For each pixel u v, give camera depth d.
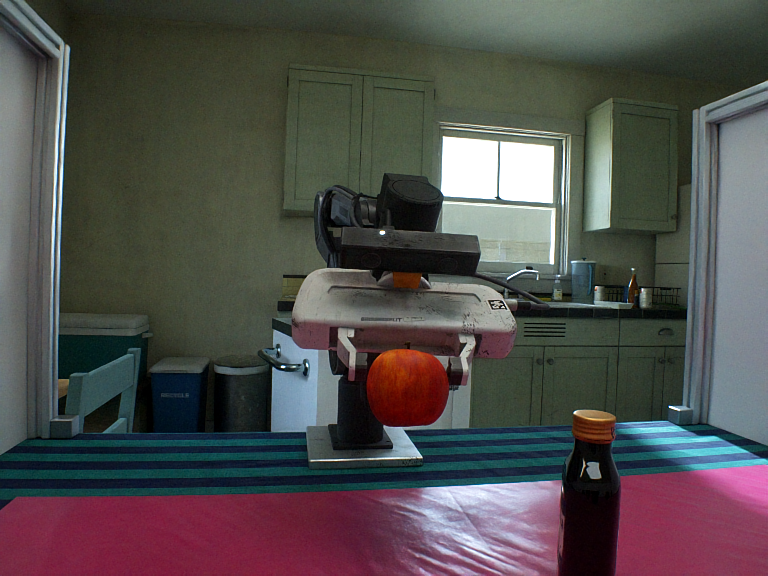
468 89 3.268
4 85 0.593
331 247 0.830
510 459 0.679
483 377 2.665
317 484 0.578
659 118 3.155
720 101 0.819
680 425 0.856
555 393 2.735
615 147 3.098
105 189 2.921
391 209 0.503
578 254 3.394
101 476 0.568
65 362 2.547
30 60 0.650
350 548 0.440
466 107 3.268
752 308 0.785
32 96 0.662
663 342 2.830
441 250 0.445
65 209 2.886
